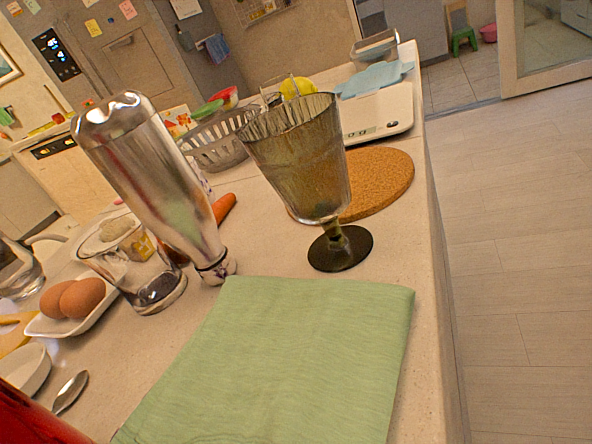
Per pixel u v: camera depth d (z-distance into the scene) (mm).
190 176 329
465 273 1366
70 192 3017
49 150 2763
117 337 390
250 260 414
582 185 1507
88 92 2238
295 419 212
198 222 340
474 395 1012
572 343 1026
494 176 1778
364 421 204
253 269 397
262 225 469
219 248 378
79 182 2915
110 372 348
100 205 3031
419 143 490
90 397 330
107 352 375
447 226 1614
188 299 397
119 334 393
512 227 1465
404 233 351
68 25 1944
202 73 2194
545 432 885
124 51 2010
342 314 266
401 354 236
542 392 956
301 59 2535
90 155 289
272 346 275
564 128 1883
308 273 356
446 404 227
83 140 278
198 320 361
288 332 280
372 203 396
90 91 2229
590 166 1581
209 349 290
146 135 290
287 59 2557
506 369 1036
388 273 316
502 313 1180
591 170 1559
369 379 224
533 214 1479
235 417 247
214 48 2238
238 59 2639
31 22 2035
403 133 534
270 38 2496
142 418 268
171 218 322
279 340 277
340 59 2474
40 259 3299
